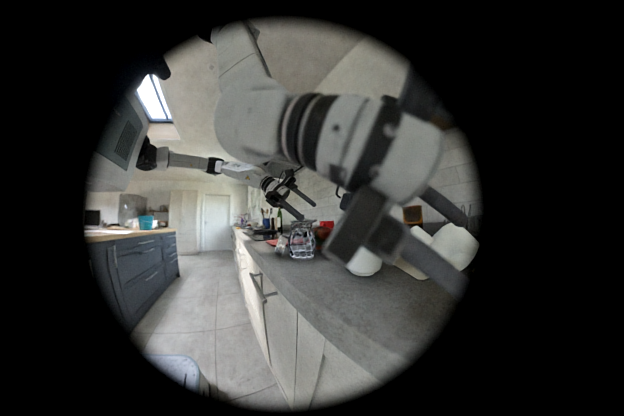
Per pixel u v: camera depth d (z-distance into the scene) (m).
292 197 1.317
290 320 0.184
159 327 0.475
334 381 0.071
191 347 0.429
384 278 0.123
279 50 0.473
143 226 0.835
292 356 0.166
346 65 0.488
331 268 0.195
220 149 1.917
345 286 0.128
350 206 0.057
